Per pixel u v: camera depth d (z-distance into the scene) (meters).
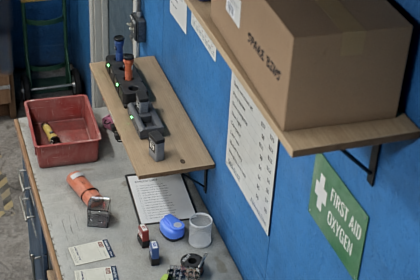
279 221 2.703
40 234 3.662
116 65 3.684
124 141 3.340
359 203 2.162
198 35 3.229
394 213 1.999
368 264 2.160
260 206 2.829
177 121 3.468
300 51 1.713
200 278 3.114
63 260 3.160
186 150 3.309
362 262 2.191
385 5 1.825
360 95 1.812
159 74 3.759
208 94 3.218
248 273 3.060
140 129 3.339
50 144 3.541
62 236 3.266
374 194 2.079
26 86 5.566
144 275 3.115
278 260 2.758
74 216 3.363
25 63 5.690
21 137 3.776
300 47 1.708
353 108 1.826
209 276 3.124
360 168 2.130
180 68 3.526
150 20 3.881
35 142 3.548
